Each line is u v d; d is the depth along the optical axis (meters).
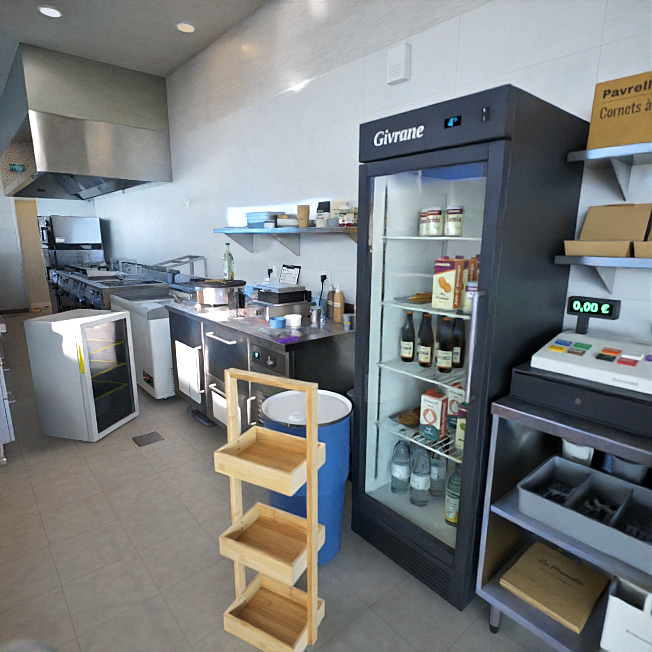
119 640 1.506
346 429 1.768
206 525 2.106
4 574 1.795
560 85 1.632
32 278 8.781
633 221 1.475
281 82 2.924
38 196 6.638
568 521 1.286
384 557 1.902
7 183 5.778
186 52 3.736
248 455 1.482
